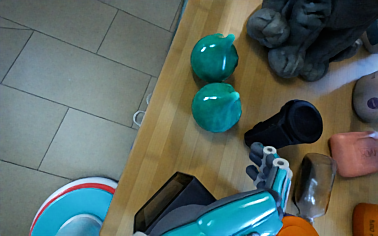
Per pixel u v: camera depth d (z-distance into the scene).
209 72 0.237
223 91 0.213
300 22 0.251
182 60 0.278
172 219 0.094
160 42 1.158
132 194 0.227
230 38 0.207
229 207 0.095
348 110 0.336
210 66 0.233
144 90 1.074
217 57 0.227
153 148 0.243
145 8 1.181
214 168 0.257
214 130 0.230
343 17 0.235
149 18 1.174
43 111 0.933
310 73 0.302
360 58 0.372
